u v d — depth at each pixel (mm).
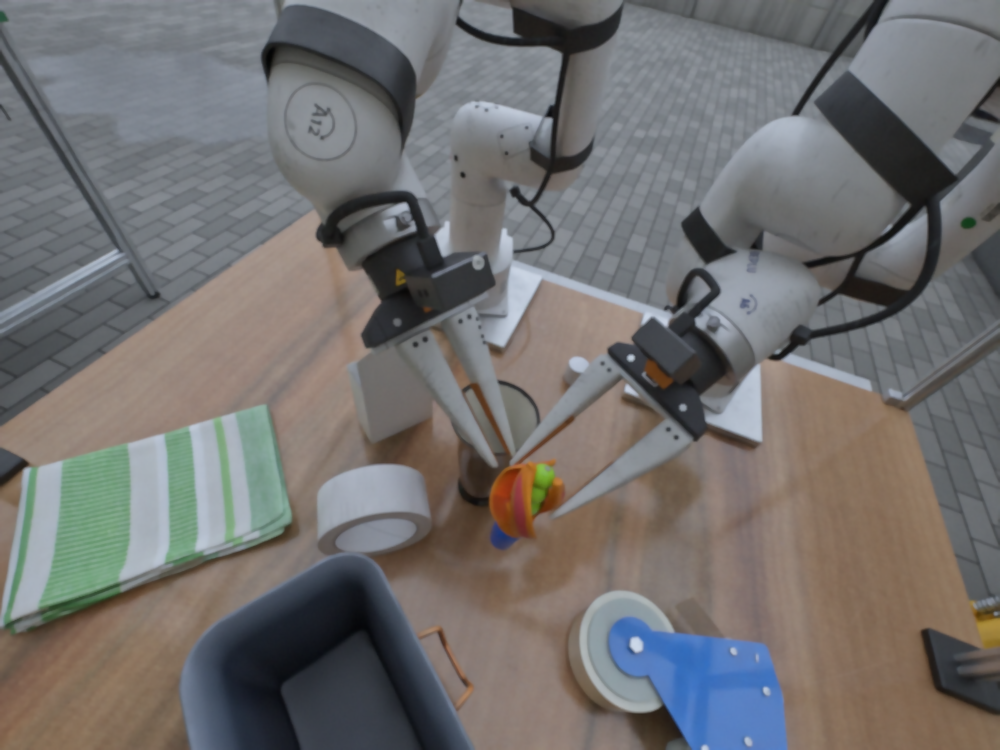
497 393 360
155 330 620
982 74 260
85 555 417
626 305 802
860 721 426
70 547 419
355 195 261
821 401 704
